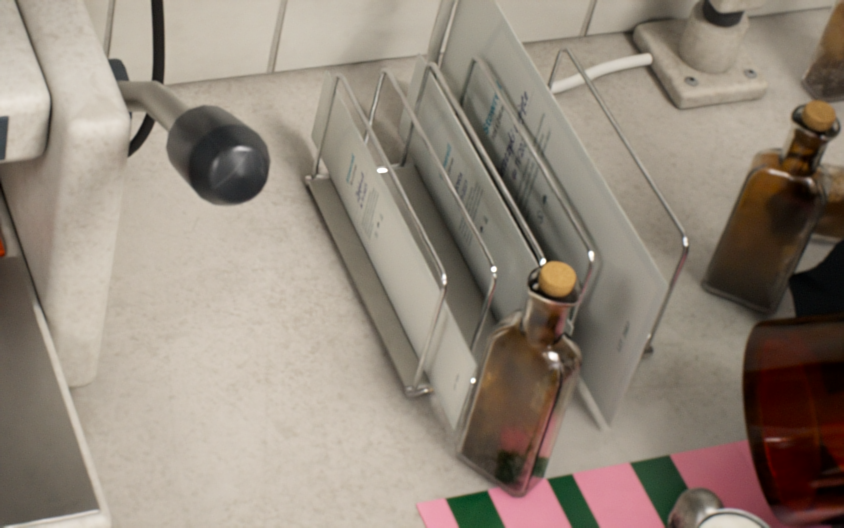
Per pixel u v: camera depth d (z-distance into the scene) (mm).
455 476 1016
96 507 881
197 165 810
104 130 885
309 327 1072
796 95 1264
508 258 1064
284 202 1135
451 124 1110
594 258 1021
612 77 1251
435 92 1124
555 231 1074
